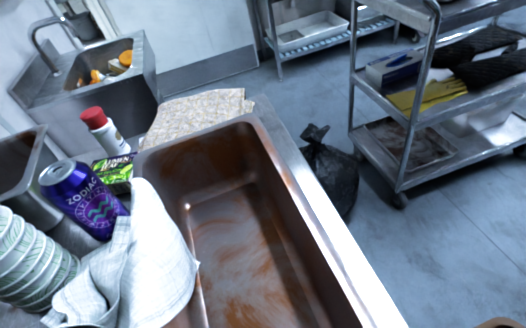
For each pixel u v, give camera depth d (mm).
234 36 2369
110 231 401
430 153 1343
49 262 342
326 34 2262
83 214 366
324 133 1130
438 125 1461
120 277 281
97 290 322
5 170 497
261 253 357
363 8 2245
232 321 308
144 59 898
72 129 847
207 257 367
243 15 2285
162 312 241
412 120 990
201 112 524
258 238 372
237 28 2335
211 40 2336
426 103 1070
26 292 331
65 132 846
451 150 1315
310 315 298
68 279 369
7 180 509
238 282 337
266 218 391
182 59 2364
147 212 306
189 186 426
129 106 853
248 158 427
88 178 357
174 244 307
